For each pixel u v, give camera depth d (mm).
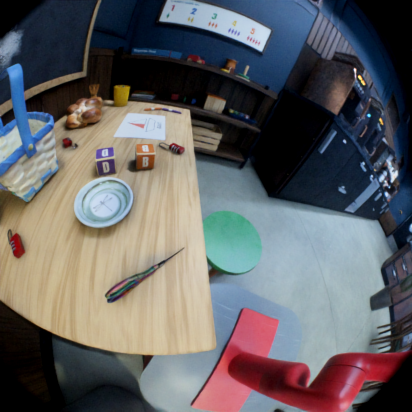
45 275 109
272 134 1229
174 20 512
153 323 132
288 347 280
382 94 580
